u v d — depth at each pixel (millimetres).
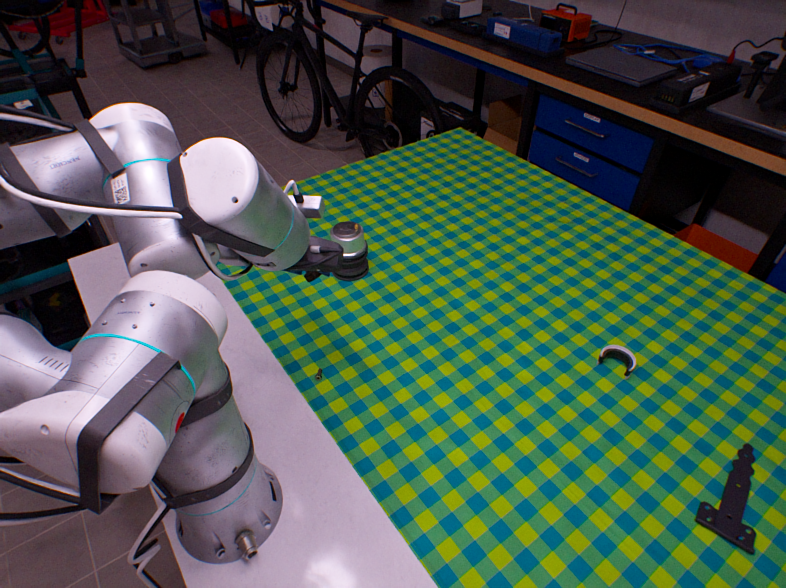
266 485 728
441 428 857
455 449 827
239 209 503
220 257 648
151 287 496
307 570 691
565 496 765
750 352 979
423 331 1028
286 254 640
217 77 4451
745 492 761
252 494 675
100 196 577
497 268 1179
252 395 912
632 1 2219
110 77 4478
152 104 3993
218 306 534
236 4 5983
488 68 2124
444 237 1274
